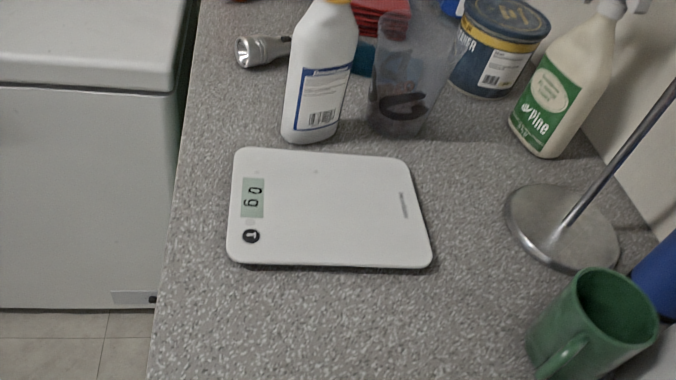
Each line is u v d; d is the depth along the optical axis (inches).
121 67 30.54
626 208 25.63
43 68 29.79
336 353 16.95
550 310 17.22
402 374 16.87
